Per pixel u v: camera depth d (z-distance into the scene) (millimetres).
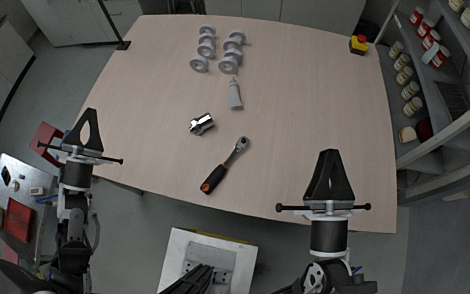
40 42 2278
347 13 1176
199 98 751
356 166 630
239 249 788
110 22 751
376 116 699
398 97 1013
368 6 1604
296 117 707
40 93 1815
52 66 1977
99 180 1403
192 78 789
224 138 686
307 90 750
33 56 2056
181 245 799
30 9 1433
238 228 1257
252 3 1304
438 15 837
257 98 741
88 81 1802
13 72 1744
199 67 785
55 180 969
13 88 1848
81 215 310
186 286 436
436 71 721
